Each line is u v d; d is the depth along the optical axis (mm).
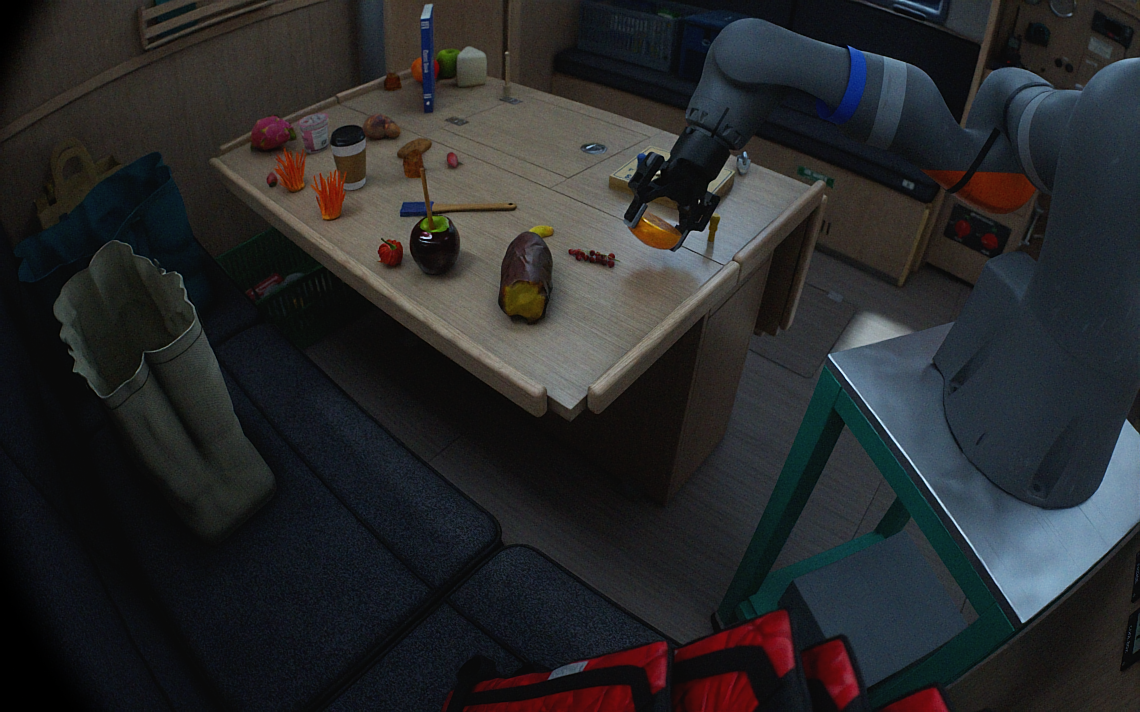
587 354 764
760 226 1033
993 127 750
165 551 697
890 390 656
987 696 673
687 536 1372
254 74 1517
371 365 1686
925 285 2252
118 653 390
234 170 1080
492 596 766
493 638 715
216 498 714
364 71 1786
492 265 887
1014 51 2000
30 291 713
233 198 1648
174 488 640
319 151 1142
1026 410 527
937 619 894
